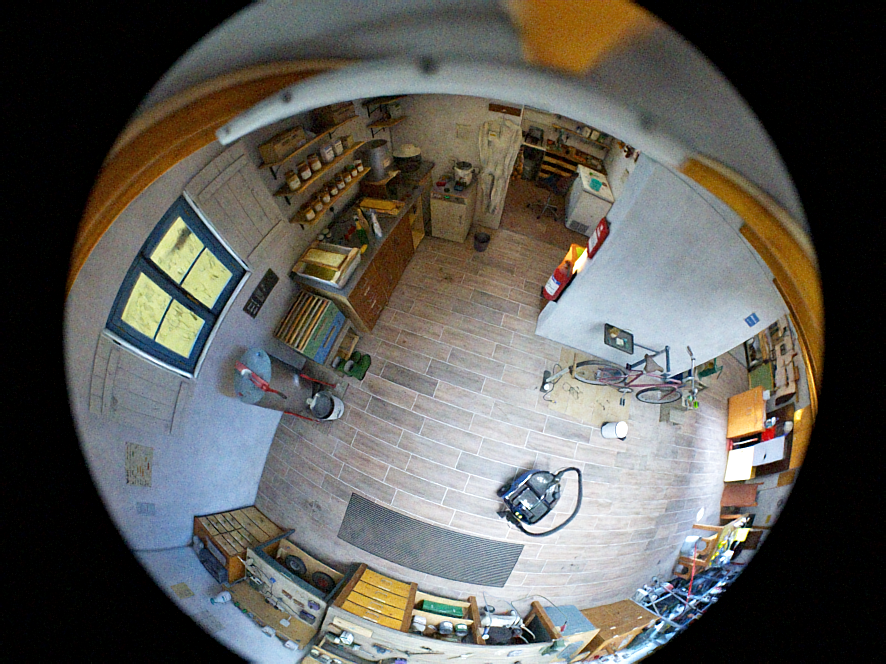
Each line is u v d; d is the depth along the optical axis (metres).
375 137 1.997
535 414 2.152
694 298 1.036
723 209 0.448
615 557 1.320
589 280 1.490
